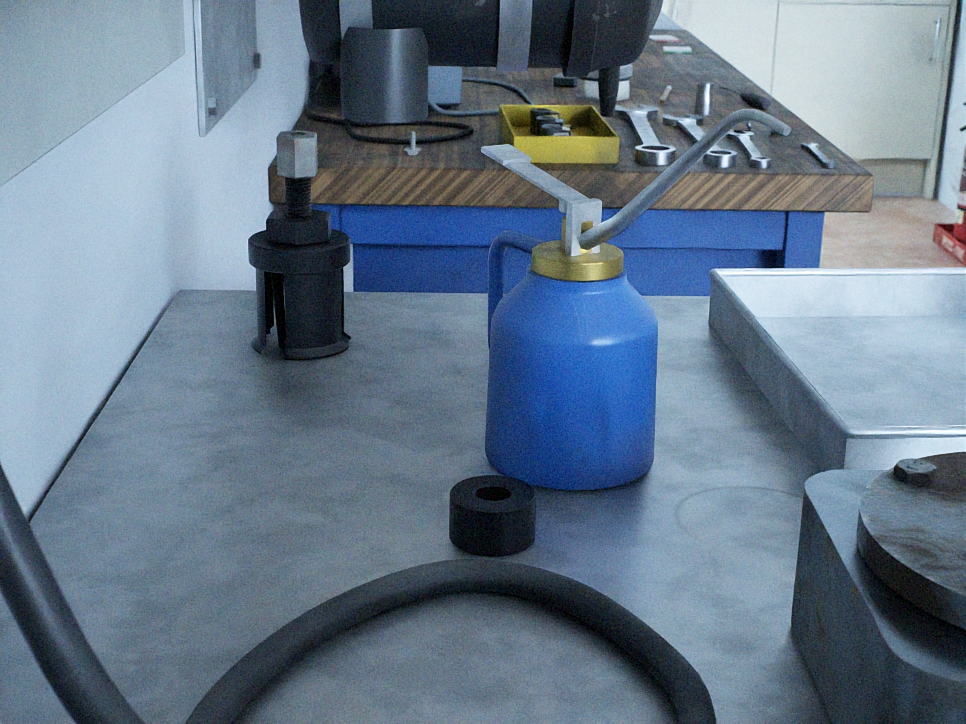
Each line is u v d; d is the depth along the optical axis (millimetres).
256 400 784
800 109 5159
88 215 757
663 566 609
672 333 908
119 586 584
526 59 1132
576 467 674
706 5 5035
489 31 1102
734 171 1481
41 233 672
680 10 5040
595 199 673
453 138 1615
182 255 1018
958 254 4461
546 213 1520
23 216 644
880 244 4655
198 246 1080
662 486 687
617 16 1091
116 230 820
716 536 637
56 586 356
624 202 1482
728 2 5033
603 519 651
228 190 1219
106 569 597
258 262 836
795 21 5057
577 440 670
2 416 617
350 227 1522
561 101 1883
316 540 626
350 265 2629
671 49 2407
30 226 654
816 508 524
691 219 1524
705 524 648
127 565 601
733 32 5067
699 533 639
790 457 723
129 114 848
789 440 744
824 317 935
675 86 2025
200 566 601
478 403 786
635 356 668
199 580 590
